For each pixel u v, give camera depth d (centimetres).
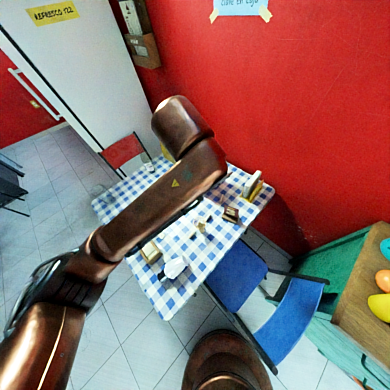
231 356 79.9
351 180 52.0
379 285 41.6
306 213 77.2
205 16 51.7
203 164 19.4
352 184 52.6
